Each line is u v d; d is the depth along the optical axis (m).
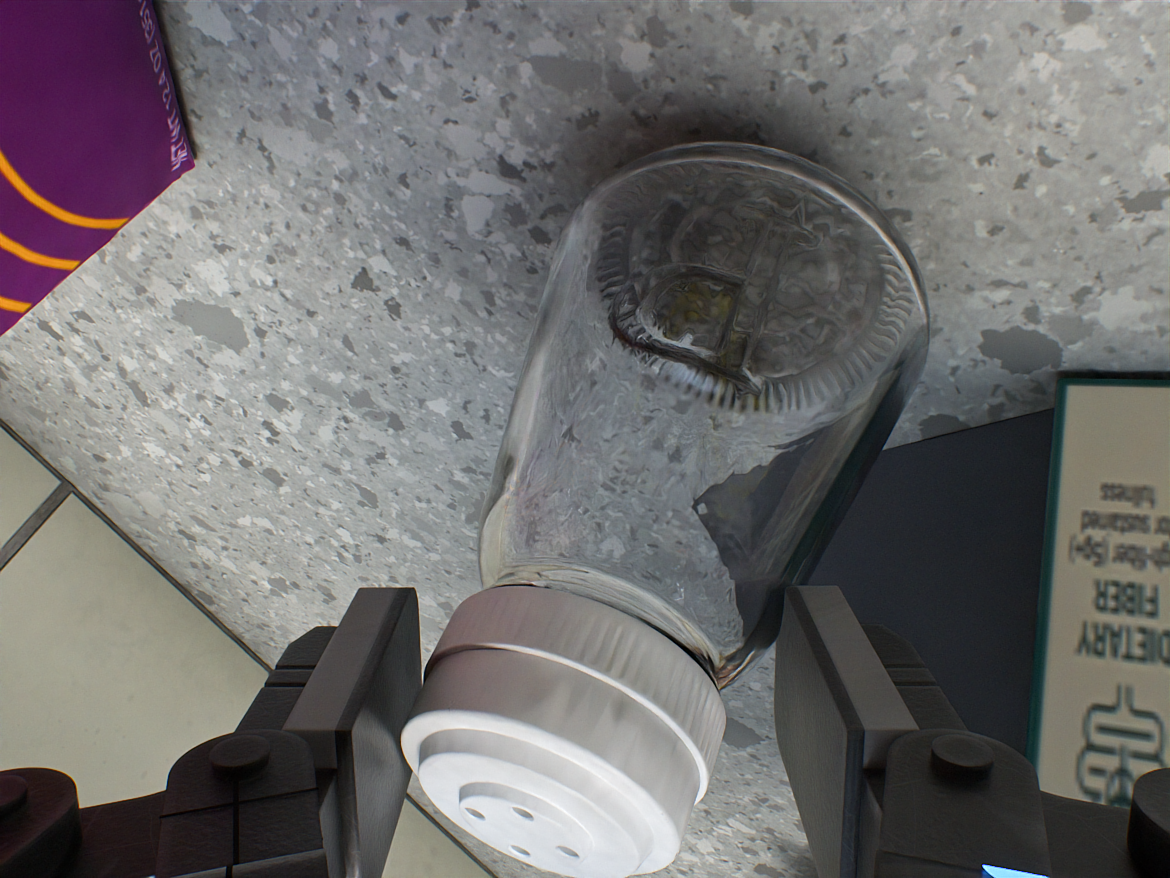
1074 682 0.136
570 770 0.106
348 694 0.105
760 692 0.282
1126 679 0.134
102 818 0.092
